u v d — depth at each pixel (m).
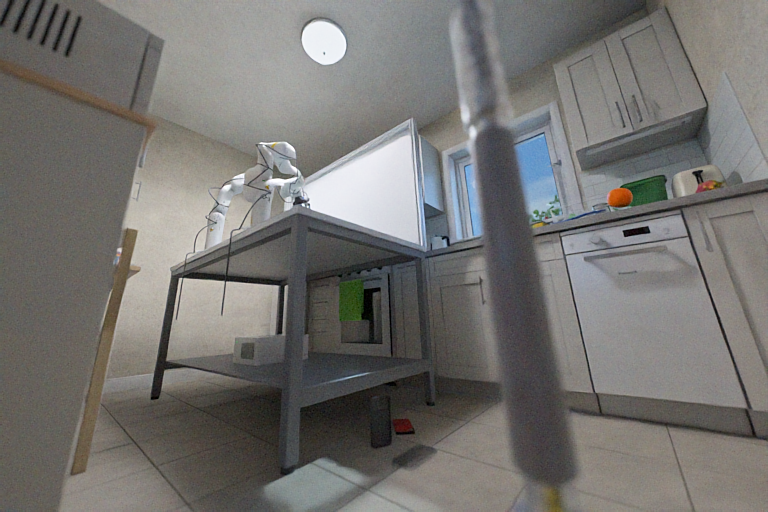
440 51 2.178
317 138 3.150
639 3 1.888
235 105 2.640
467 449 0.992
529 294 0.295
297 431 0.911
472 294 1.724
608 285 1.299
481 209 0.347
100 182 0.523
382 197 2.112
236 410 1.550
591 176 1.929
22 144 0.460
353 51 2.154
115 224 0.527
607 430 1.114
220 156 3.122
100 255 0.503
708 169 1.299
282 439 0.894
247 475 0.869
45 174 0.473
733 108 1.166
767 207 1.044
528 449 0.265
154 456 1.021
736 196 1.101
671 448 0.948
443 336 1.789
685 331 1.117
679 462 0.860
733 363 1.047
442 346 1.781
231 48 2.099
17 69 0.468
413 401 1.605
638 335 1.203
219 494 0.775
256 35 2.011
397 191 2.025
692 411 1.122
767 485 0.732
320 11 1.871
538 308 0.292
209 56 2.155
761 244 1.042
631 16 1.955
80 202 0.498
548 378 0.274
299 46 2.101
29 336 0.427
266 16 1.890
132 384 2.214
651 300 1.197
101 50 0.605
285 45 2.090
